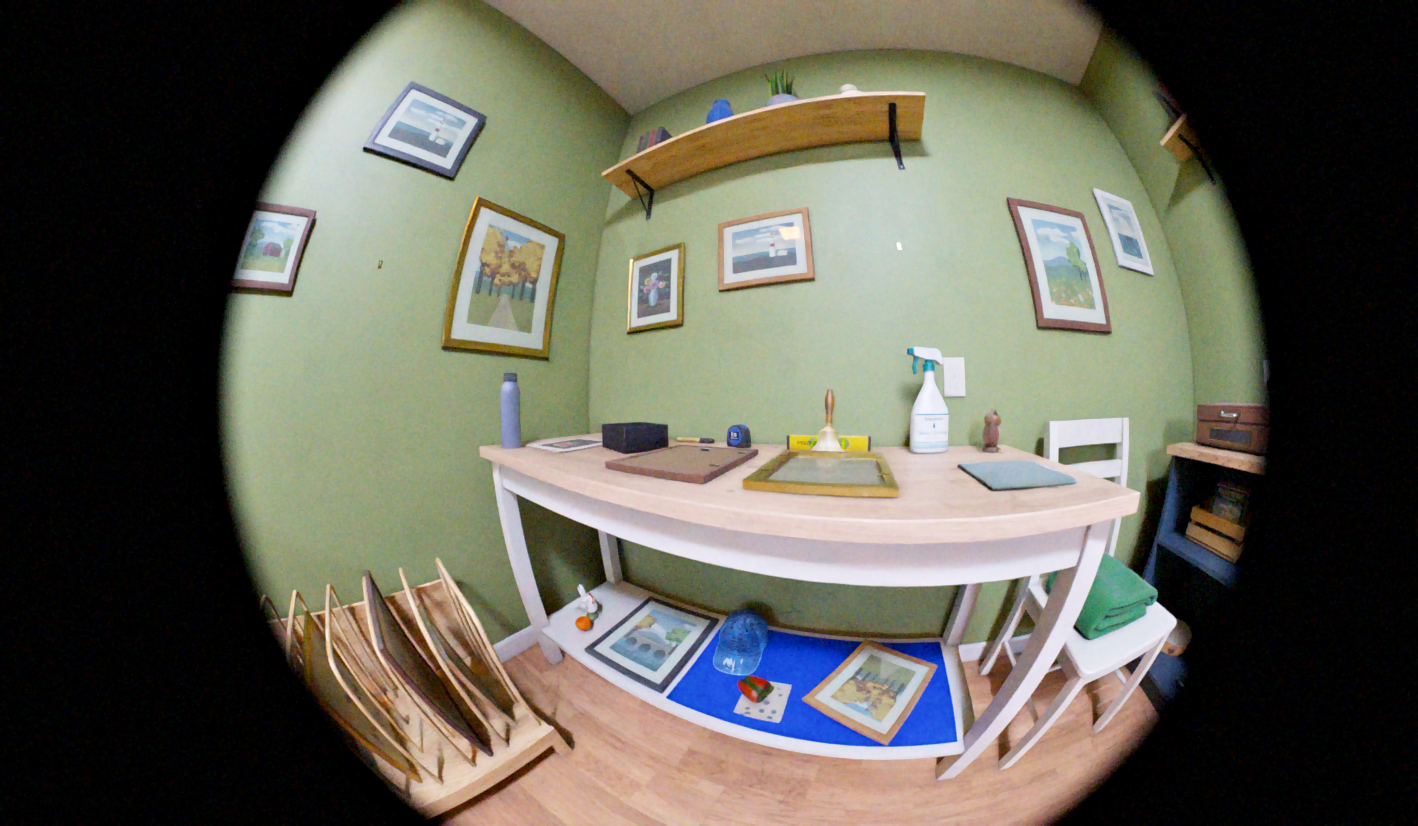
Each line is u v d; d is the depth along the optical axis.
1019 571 0.251
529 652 0.694
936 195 0.713
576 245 1.107
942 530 0.271
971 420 0.707
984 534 0.250
